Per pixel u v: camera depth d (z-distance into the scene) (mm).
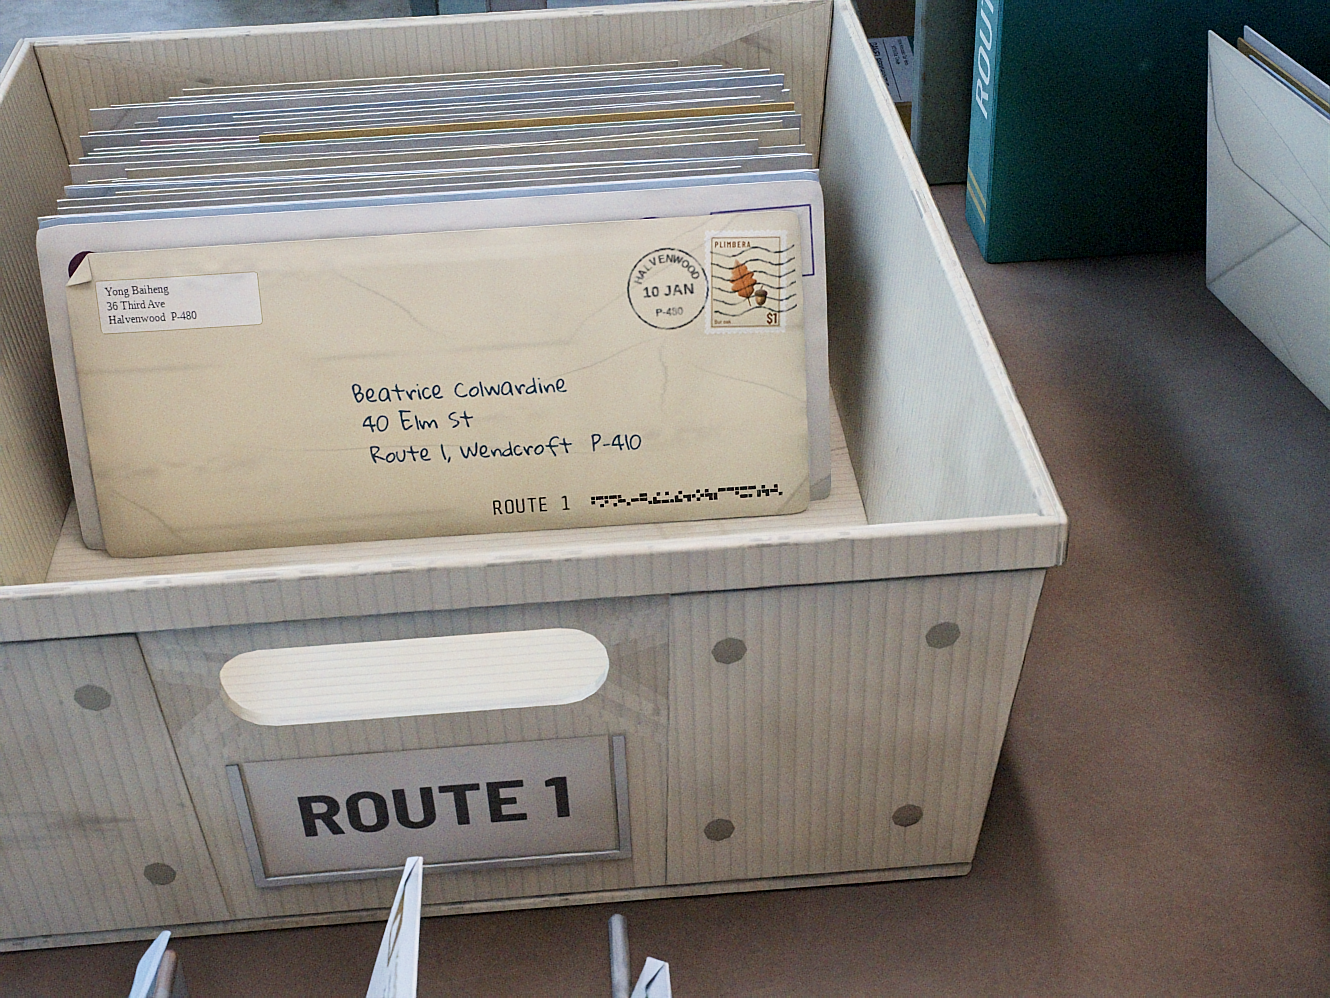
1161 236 781
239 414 610
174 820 467
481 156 642
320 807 468
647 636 441
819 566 428
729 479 627
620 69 692
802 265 612
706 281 607
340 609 426
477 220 603
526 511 627
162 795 461
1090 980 475
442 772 464
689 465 624
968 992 474
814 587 434
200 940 496
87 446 617
